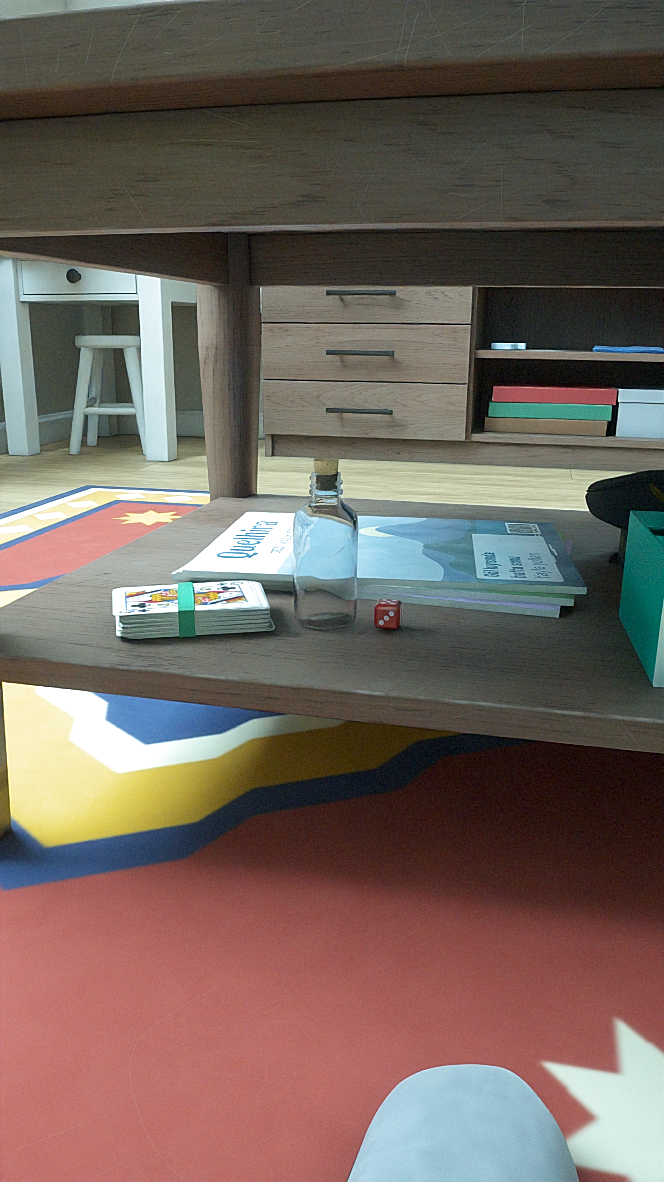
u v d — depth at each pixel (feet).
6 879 1.636
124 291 6.834
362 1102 1.164
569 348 7.764
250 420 3.042
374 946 1.469
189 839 1.777
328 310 6.914
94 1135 1.107
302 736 2.239
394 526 2.423
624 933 1.503
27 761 2.090
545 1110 1.012
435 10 1.011
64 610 1.826
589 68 1.025
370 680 1.474
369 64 1.046
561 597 1.839
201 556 2.080
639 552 1.634
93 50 1.113
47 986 1.366
